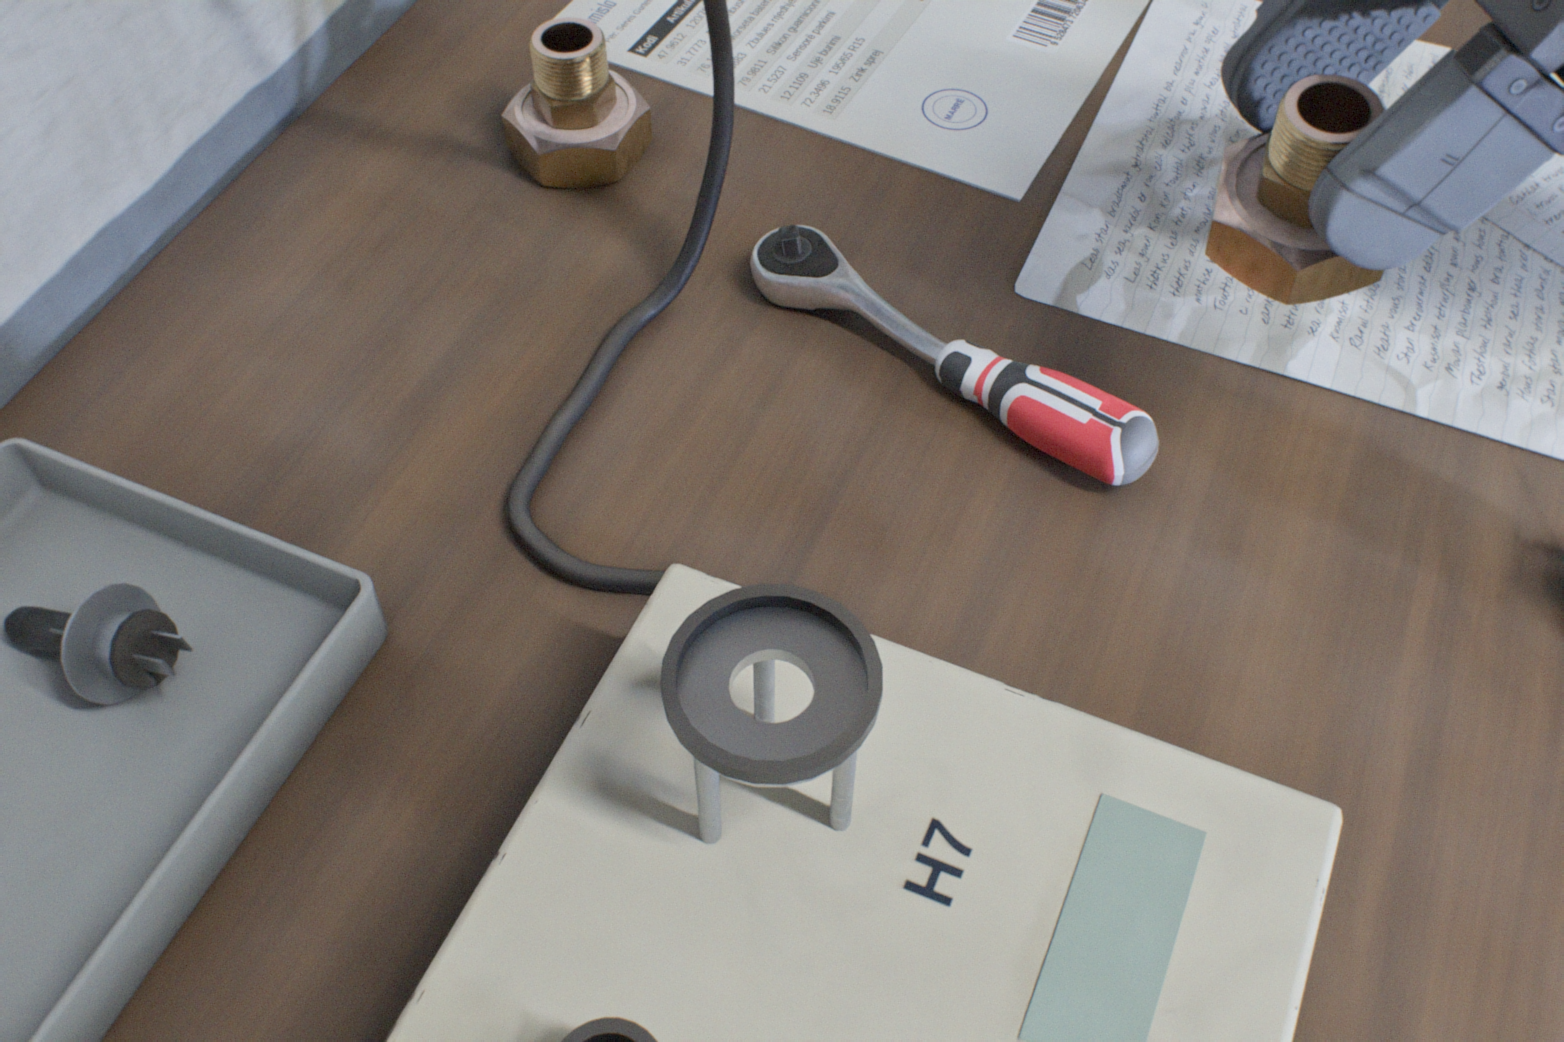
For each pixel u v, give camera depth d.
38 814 0.381
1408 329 0.498
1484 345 0.494
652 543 0.441
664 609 0.360
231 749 0.394
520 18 0.602
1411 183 0.350
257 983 0.358
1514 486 0.458
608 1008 0.301
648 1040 0.276
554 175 0.532
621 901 0.315
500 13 0.604
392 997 0.357
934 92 0.573
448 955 0.307
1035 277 0.512
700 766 0.295
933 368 0.486
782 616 0.303
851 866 0.320
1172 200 0.537
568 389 0.478
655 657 0.352
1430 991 0.361
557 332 0.494
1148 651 0.420
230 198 0.533
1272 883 0.319
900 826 0.326
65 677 0.407
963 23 0.601
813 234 0.498
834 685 0.293
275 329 0.493
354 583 0.404
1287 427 0.472
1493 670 0.417
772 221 0.528
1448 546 0.444
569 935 0.310
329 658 0.390
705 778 0.299
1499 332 0.498
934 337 0.480
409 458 0.460
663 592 0.364
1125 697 0.411
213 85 0.521
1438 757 0.400
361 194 0.535
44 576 0.427
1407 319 0.501
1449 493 0.456
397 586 0.430
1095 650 0.420
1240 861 0.322
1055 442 0.449
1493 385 0.483
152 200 0.512
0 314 0.465
